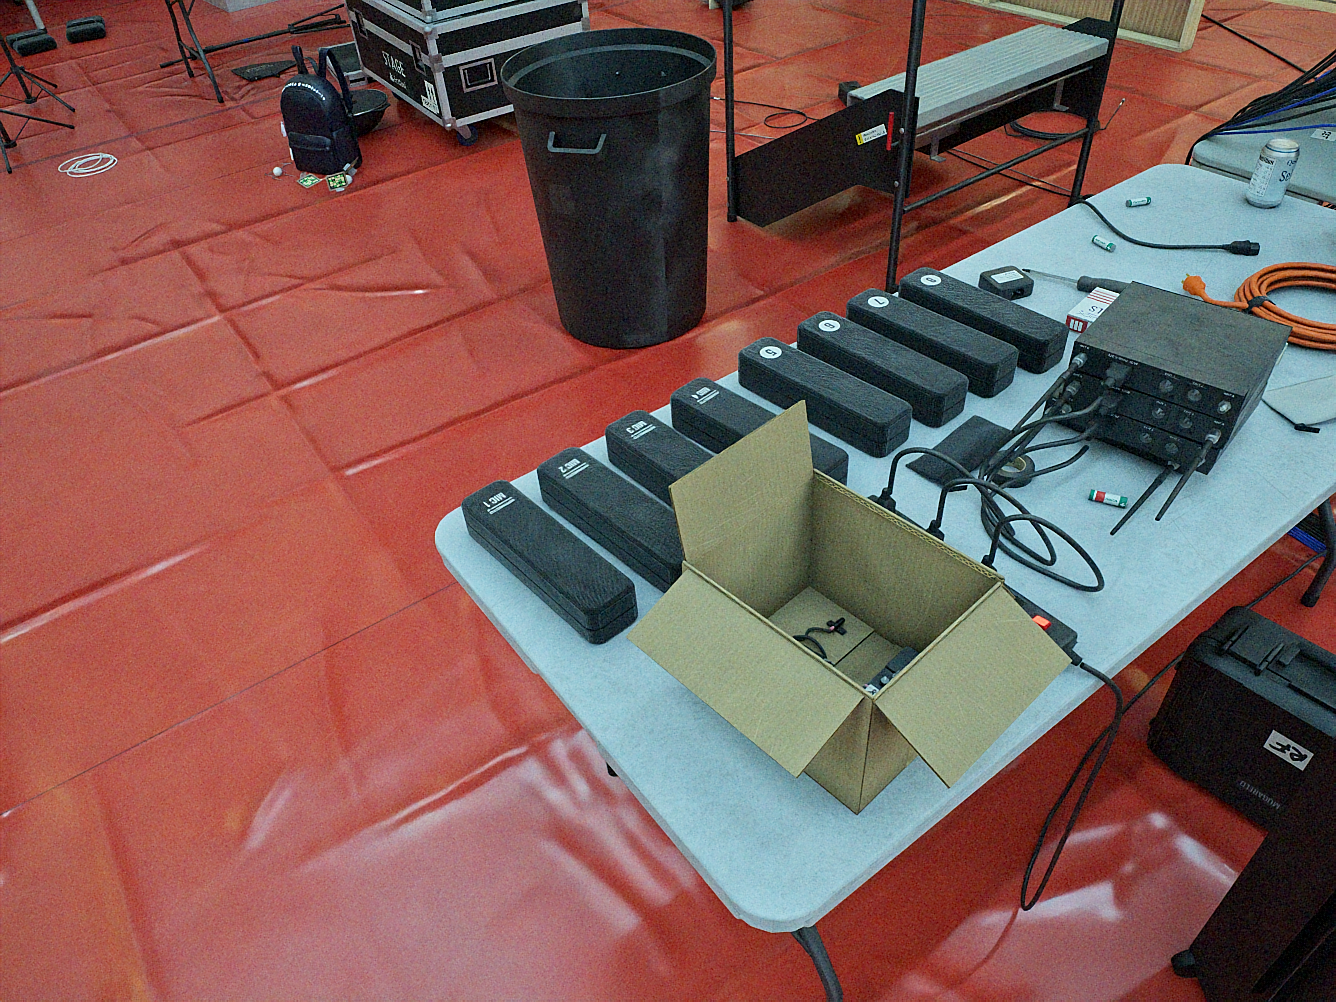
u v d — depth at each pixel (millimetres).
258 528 2524
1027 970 1565
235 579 2386
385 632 2218
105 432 2906
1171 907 1623
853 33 5278
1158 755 1805
